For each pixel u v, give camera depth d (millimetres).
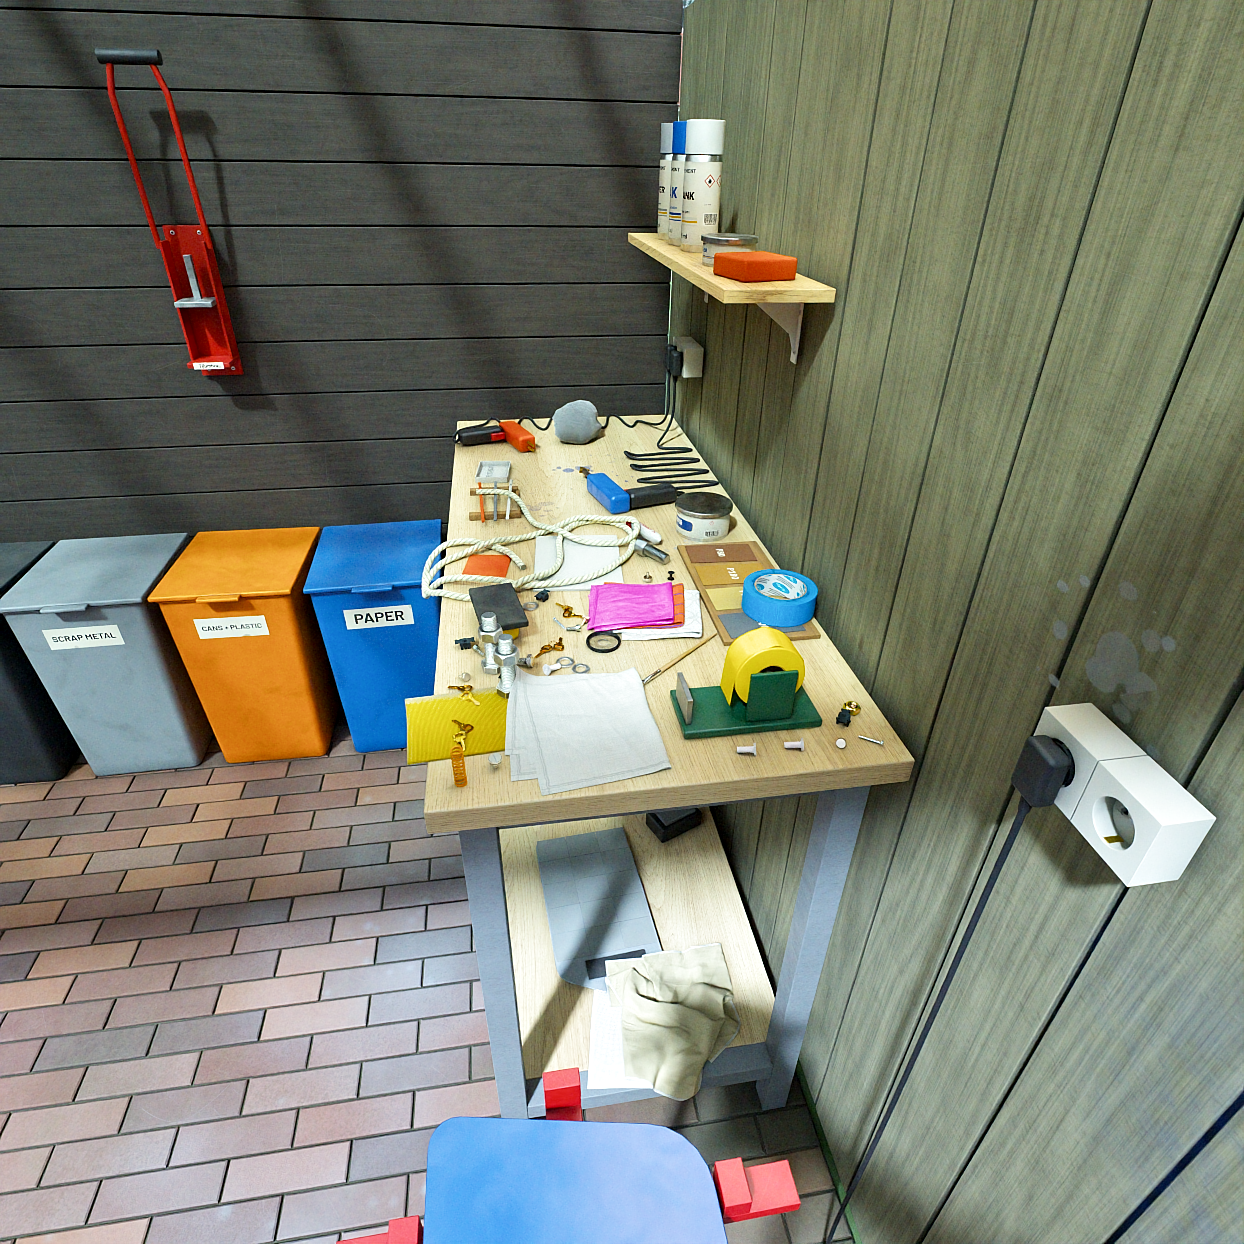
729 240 1169
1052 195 640
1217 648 518
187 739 2085
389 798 2056
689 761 895
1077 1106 690
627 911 1560
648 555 1329
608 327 2064
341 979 1607
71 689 1930
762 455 1415
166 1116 1371
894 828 1004
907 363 889
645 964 1446
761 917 1632
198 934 1690
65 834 1927
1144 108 543
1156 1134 600
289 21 1615
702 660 1073
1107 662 617
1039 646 697
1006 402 719
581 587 1235
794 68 1143
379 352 2002
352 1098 1409
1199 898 547
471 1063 1470
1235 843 516
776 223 1262
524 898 1600
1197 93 501
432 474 2203
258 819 1983
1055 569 670
